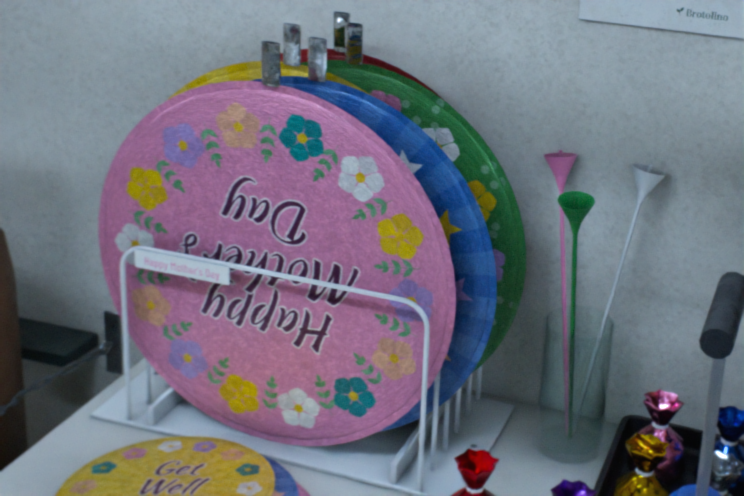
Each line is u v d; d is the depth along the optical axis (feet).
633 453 4.212
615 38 4.448
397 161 4.097
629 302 4.787
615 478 4.585
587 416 5.023
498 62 4.630
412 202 4.125
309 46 4.205
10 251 5.739
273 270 4.398
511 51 4.598
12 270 5.186
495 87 4.668
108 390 5.012
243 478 4.362
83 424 4.774
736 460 4.203
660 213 4.619
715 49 4.343
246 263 4.427
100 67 5.235
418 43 4.713
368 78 4.486
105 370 5.798
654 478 4.279
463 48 4.658
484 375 5.123
